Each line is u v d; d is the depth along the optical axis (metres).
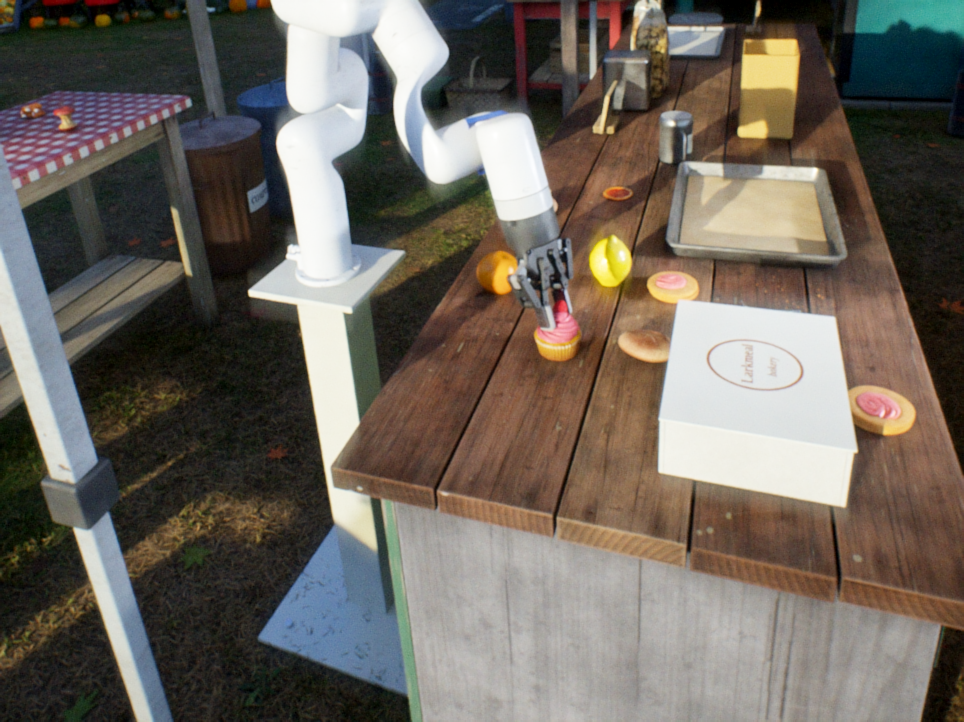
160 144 2.661
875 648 0.794
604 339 1.133
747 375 0.912
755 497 0.842
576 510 0.843
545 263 1.054
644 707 0.940
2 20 9.429
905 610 0.734
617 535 0.816
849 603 0.752
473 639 0.999
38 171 2.109
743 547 0.783
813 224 1.409
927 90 4.591
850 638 0.800
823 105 2.035
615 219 1.497
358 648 1.676
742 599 0.828
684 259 1.334
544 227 1.034
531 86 5.149
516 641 0.973
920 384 0.992
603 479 0.881
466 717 1.064
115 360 2.776
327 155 1.373
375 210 3.828
